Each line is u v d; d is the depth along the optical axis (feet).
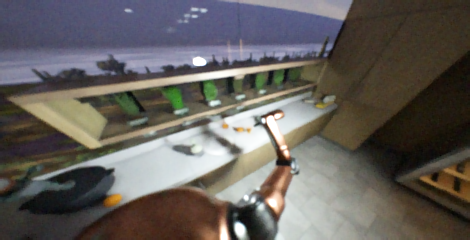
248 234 0.928
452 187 3.913
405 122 5.373
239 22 2.542
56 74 1.708
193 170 2.713
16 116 1.742
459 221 3.717
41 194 1.982
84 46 1.692
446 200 3.802
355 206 4.110
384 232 3.534
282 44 3.466
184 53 2.357
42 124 1.924
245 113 4.419
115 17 1.684
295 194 4.475
